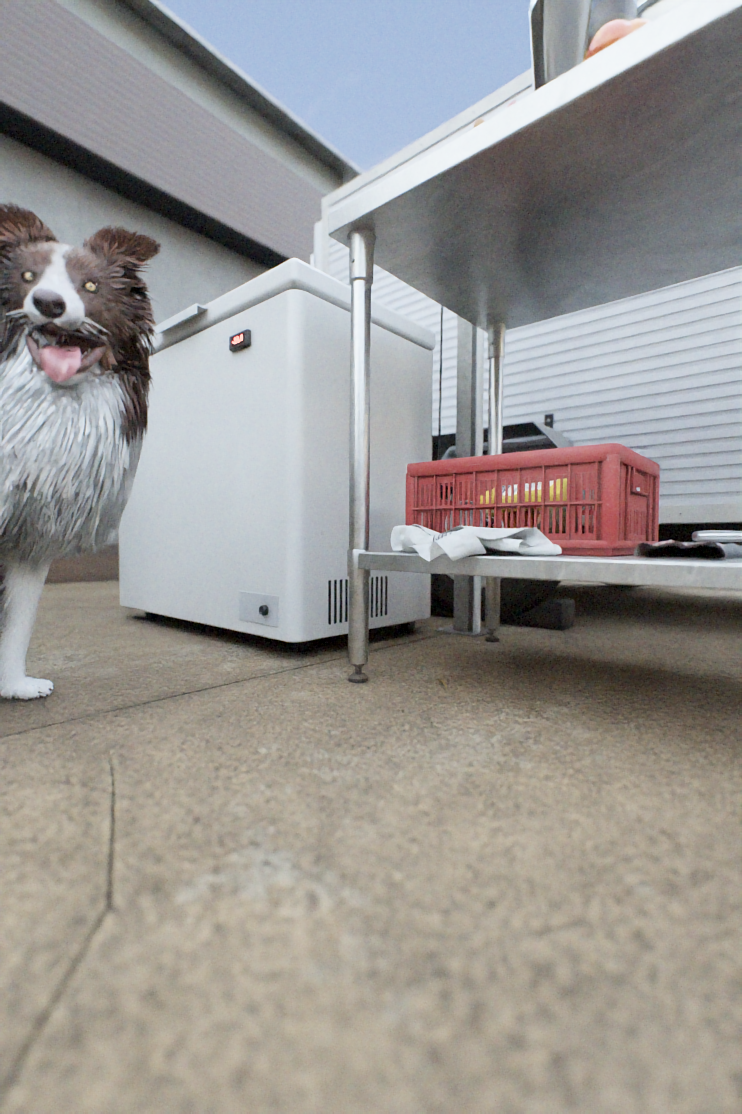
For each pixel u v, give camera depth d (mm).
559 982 309
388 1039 273
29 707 792
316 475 1135
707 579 582
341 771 588
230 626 1253
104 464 725
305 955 326
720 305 1375
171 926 349
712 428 1393
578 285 1112
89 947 331
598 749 655
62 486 694
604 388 1569
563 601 1536
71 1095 245
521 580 1562
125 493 780
